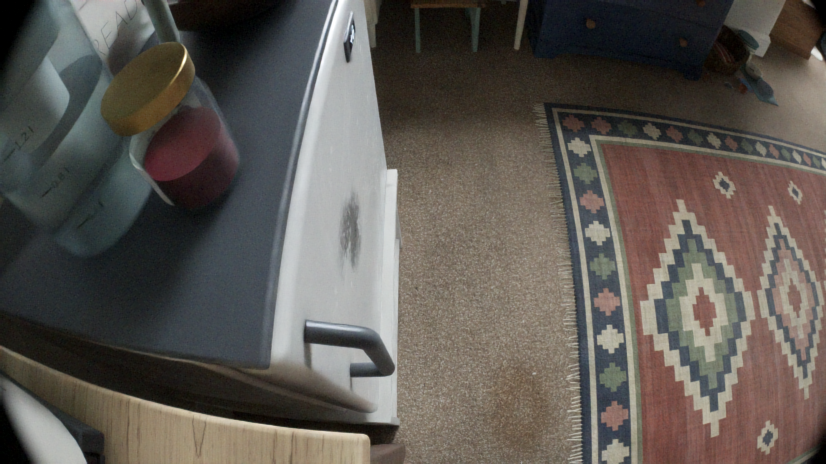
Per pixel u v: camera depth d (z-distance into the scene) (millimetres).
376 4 1367
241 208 240
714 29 1246
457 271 1135
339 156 377
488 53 1544
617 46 1444
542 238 1174
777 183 1259
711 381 940
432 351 1037
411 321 1075
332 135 346
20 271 220
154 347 199
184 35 339
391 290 751
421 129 1362
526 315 1073
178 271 221
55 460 108
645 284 1092
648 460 860
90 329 202
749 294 1053
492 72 1490
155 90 161
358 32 454
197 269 222
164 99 164
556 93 1441
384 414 651
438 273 1133
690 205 1211
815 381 867
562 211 1213
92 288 215
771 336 977
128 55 315
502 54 1542
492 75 1482
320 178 309
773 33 1766
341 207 388
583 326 1047
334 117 352
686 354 987
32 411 120
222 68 304
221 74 301
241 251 227
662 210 1204
